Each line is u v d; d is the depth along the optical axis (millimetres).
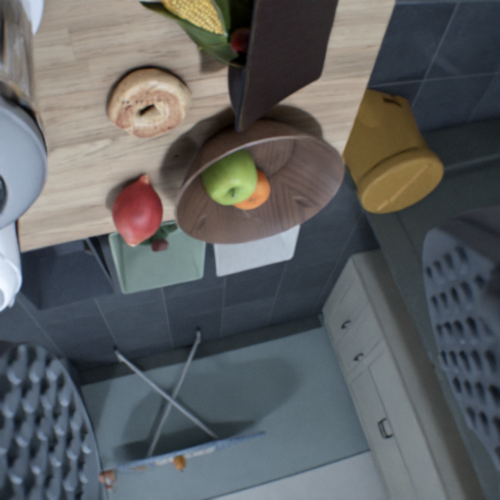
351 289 3519
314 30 494
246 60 423
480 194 2195
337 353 4059
